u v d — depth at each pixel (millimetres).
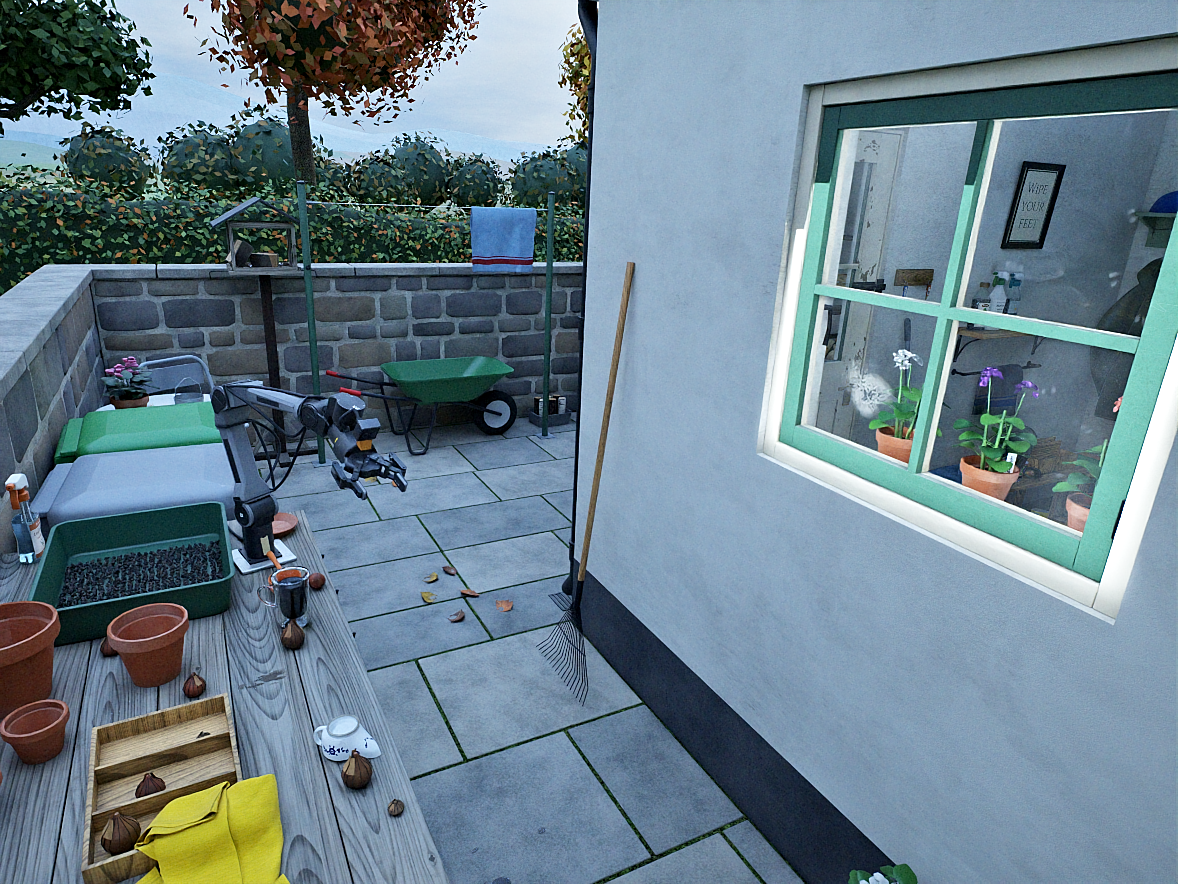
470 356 5559
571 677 2736
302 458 4846
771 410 1925
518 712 2585
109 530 1812
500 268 4914
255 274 4322
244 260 4389
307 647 1484
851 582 1723
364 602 3219
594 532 2869
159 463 2291
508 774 2309
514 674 2786
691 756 2423
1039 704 1352
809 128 1701
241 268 4278
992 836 1470
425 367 5336
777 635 1978
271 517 1802
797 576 1883
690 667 2375
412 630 3032
